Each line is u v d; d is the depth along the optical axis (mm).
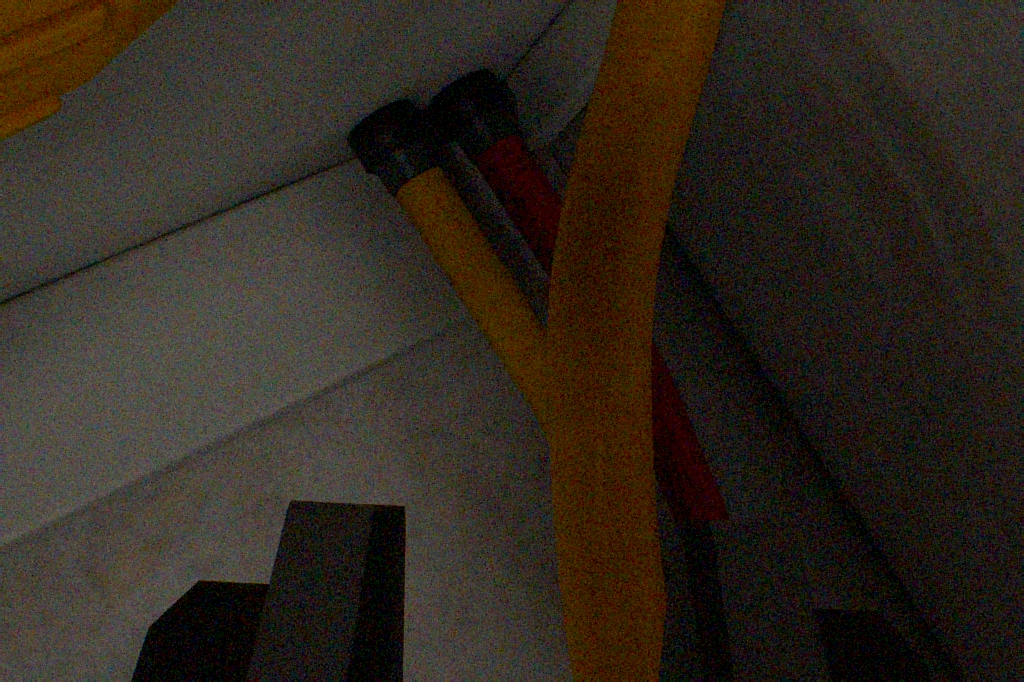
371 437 516
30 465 450
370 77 479
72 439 458
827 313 550
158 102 408
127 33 198
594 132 416
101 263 484
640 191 412
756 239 561
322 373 499
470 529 518
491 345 508
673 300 587
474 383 540
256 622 99
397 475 515
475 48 510
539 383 500
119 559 467
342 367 503
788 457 581
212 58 403
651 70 411
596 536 418
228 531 484
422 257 531
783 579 98
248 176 495
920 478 546
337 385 508
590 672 415
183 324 487
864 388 550
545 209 523
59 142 394
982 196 487
